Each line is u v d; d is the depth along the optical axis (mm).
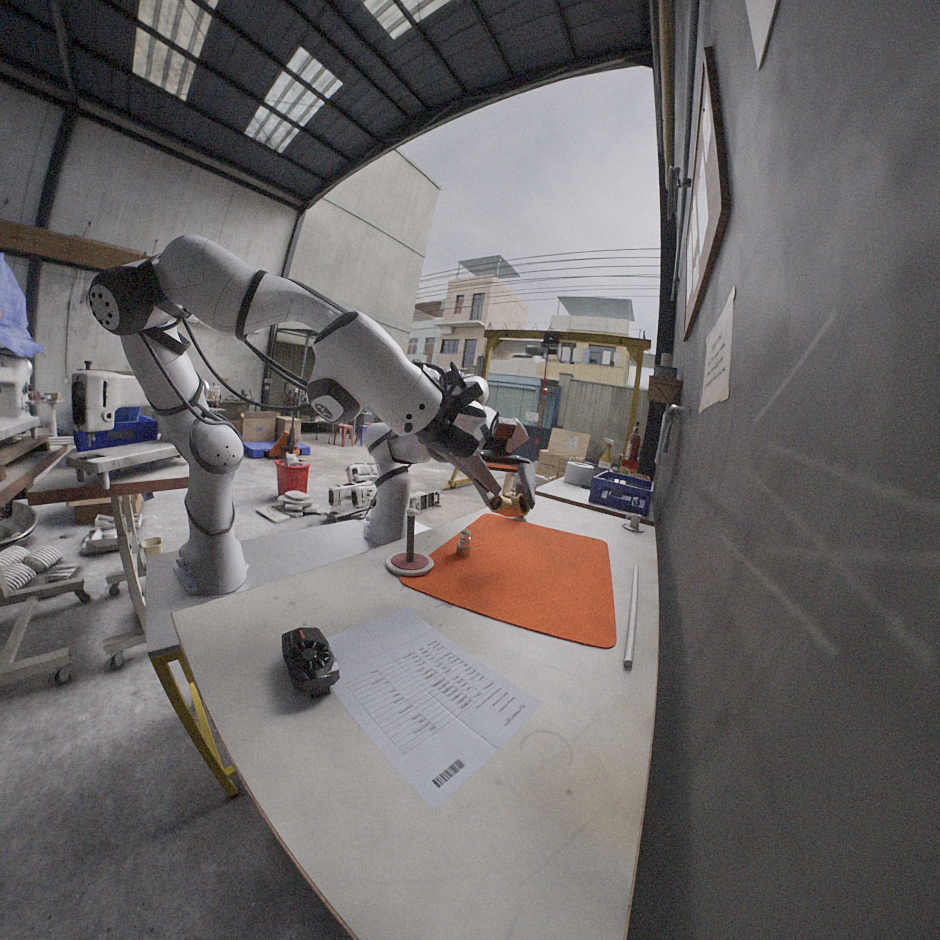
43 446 567
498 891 94
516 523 868
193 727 360
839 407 122
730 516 321
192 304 282
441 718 243
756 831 67
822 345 142
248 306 313
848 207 89
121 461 530
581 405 7379
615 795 160
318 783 150
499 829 137
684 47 512
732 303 400
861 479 96
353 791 151
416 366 399
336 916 69
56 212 1787
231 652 249
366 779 164
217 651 241
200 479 454
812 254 141
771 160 175
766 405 254
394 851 113
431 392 399
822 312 138
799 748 75
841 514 109
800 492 162
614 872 100
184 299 277
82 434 541
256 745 162
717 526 367
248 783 130
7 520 759
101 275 201
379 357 342
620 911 76
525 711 261
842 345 117
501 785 175
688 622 356
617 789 165
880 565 72
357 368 338
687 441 838
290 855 94
